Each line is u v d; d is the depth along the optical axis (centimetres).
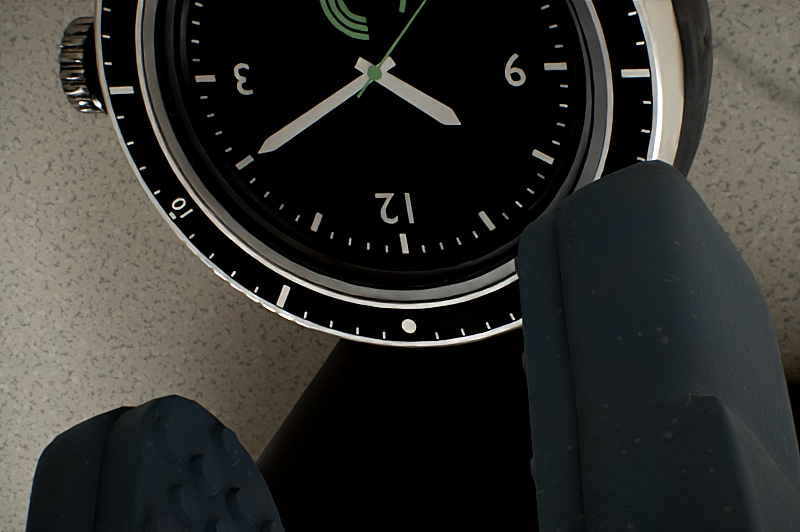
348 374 22.9
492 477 21.3
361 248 16.9
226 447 14.8
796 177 22.4
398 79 16.1
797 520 11.6
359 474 21.3
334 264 17.0
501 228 16.4
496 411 22.4
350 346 23.5
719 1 21.8
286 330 25.4
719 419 11.2
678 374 11.6
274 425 26.1
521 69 15.8
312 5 16.1
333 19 16.1
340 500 20.9
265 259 17.0
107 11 16.4
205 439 14.7
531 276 12.8
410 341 16.9
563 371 12.1
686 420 11.3
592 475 11.3
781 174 22.4
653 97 15.3
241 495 14.7
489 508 20.9
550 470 11.7
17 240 26.1
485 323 16.6
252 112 16.7
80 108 17.3
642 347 11.8
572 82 15.7
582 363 12.0
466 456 21.6
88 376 26.7
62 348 26.6
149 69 16.6
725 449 11.0
